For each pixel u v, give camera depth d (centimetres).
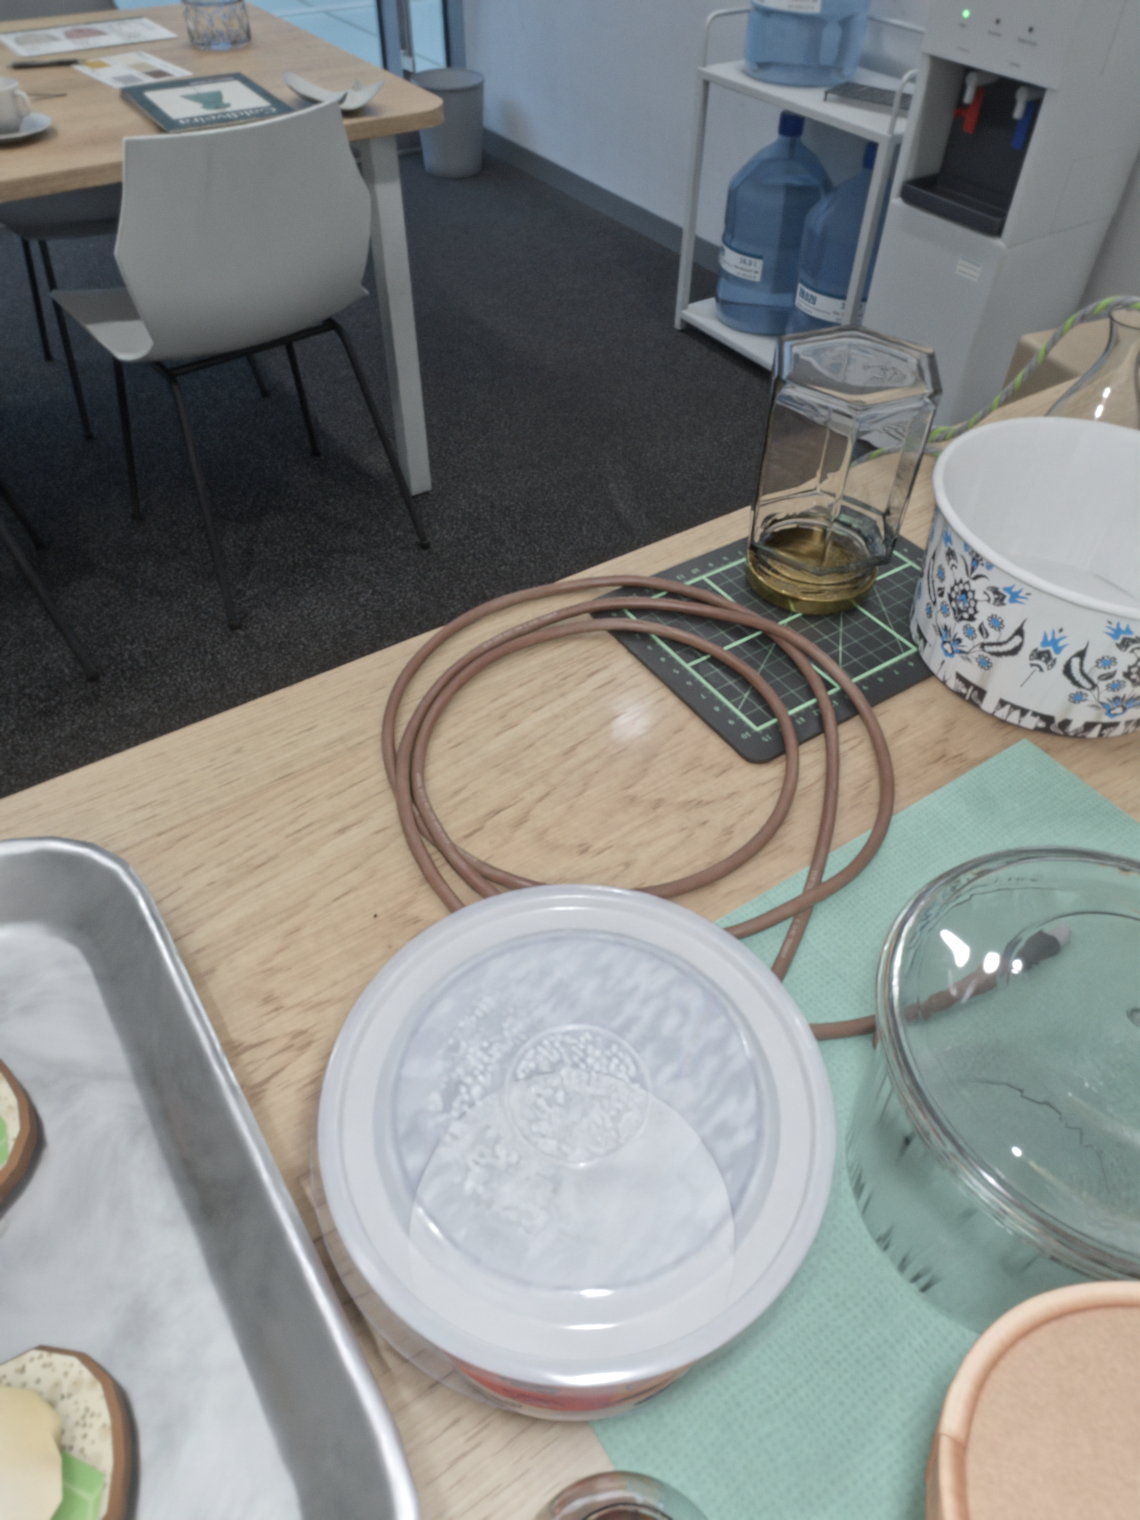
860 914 37.7
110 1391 25.8
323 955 36.4
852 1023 33.9
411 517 204.0
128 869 35.9
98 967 35.3
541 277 305.1
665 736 44.2
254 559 205.1
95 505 217.8
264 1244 27.9
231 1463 25.6
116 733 170.7
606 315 287.2
